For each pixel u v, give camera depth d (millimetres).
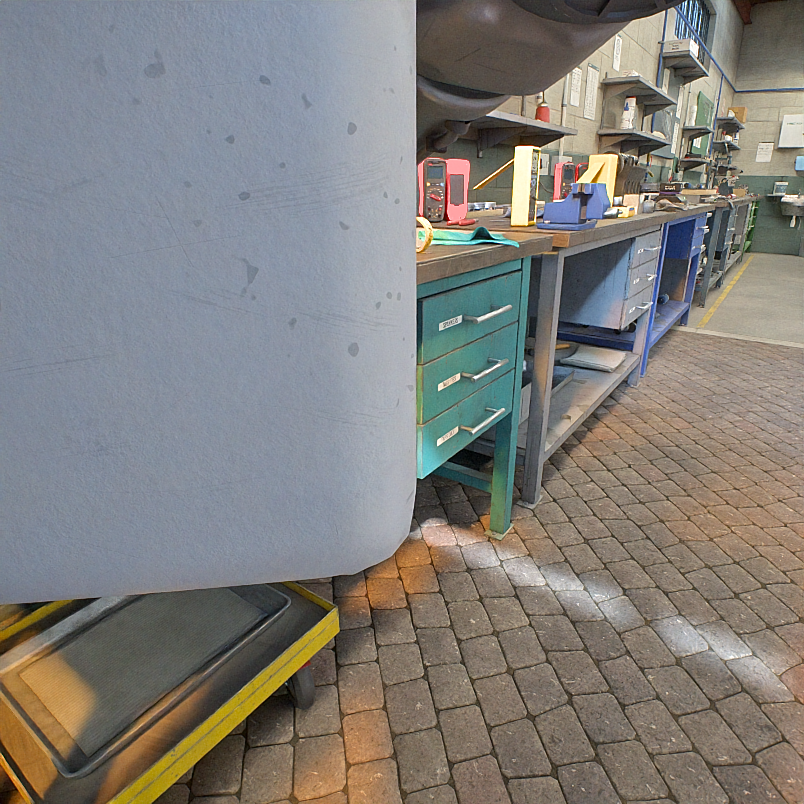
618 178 2858
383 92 65
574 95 3010
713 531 1672
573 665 1211
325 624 1065
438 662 1226
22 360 68
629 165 2806
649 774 972
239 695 900
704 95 6073
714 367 3171
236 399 74
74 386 70
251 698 928
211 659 989
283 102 61
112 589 85
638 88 3476
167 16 56
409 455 89
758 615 1339
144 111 60
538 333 1610
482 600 1413
